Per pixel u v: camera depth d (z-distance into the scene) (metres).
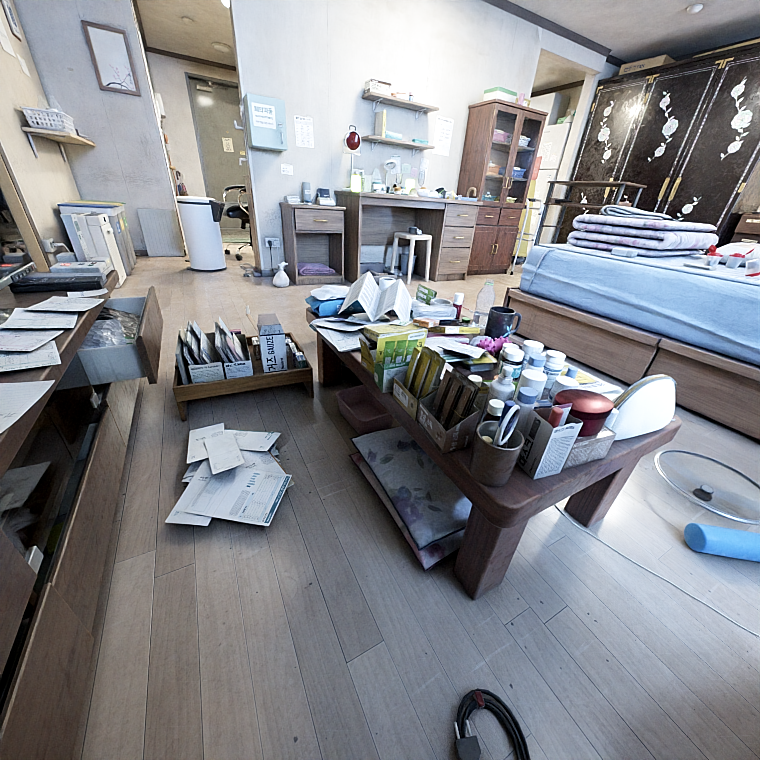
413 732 0.507
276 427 1.129
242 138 5.601
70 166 2.916
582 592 0.711
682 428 1.298
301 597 0.663
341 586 0.687
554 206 4.479
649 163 3.562
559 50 3.359
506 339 0.947
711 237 1.760
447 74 2.960
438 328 1.030
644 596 0.713
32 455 0.645
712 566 0.786
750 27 2.990
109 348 0.822
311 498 0.879
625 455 0.634
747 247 1.548
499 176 3.322
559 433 0.508
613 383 1.602
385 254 3.486
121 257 2.625
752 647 0.641
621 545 0.819
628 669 0.596
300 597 0.663
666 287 1.387
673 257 1.766
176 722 0.498
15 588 0.406
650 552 0.808
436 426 0.589
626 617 0.673
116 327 0.970
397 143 2.908
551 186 3.565
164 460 0.961
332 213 2.657
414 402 0.658
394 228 3.351
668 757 0.502
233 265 3.340
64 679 0.452
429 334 1.017
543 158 4.490
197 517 0.771
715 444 1.220
